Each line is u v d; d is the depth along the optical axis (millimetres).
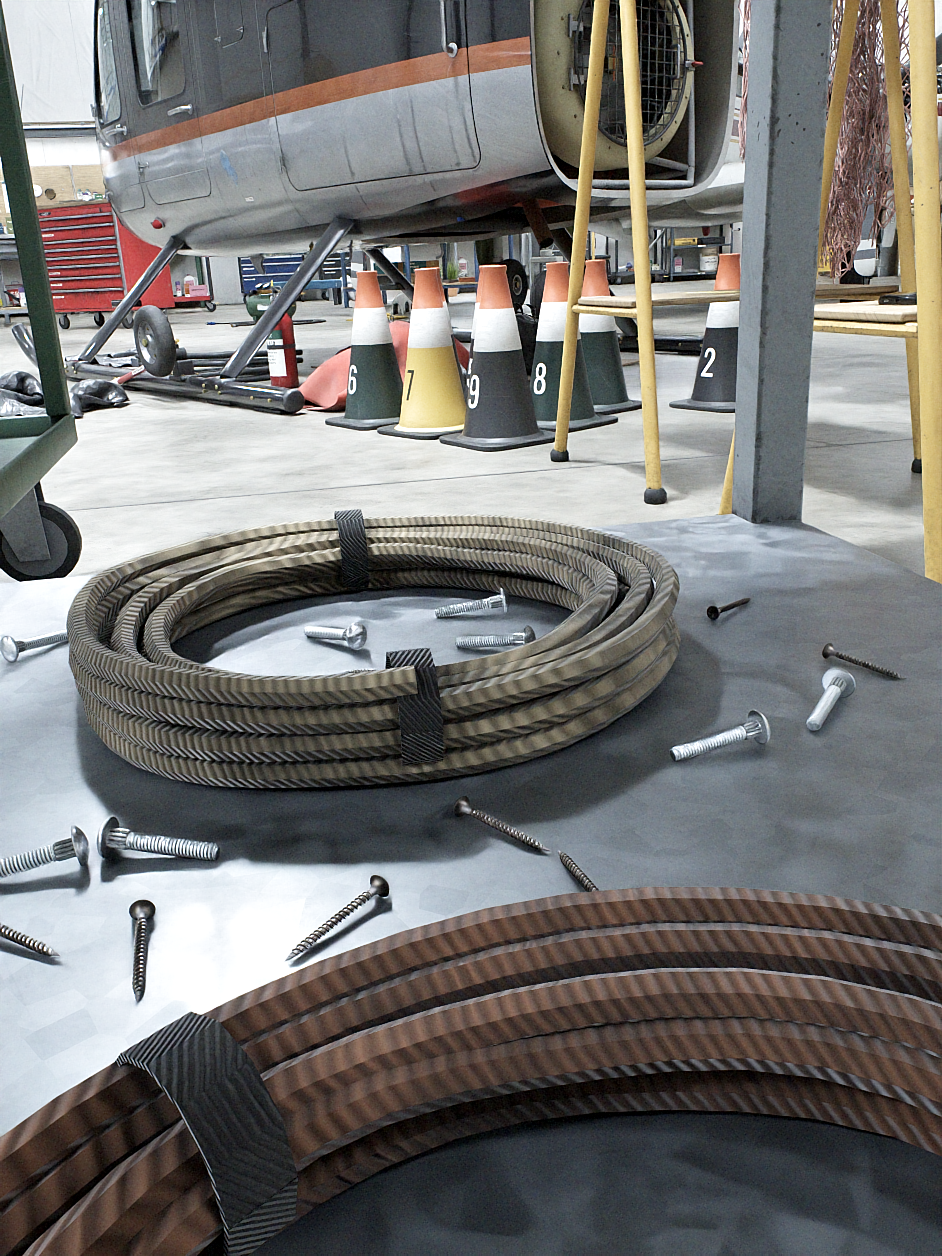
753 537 736
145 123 4536
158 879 353
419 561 640
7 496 1117
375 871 351
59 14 13982
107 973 306
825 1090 237
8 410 3537
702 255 16201
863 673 494
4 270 14566
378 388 2965
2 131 1420
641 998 233
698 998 233
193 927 326
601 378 3037
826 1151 235
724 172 7184
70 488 2312
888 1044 226
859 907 254
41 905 341
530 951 248
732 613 584
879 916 251
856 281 7632
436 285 2723
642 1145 238
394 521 660
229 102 3948
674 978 236
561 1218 221
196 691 396
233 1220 194
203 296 12678
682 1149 237
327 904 334
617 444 2531
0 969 310
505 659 435
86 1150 197
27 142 14132
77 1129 198
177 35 4557
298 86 3583
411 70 3197
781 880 336
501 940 251
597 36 1927
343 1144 215
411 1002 238
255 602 624
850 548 698
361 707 394
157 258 4838
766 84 683
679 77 3378
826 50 675
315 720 393
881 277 13675
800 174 697
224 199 4247
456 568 658
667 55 3409
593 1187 228
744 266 741
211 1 3873
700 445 2467
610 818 378
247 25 3722
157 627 500
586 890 331
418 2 3109
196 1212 192
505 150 3118
